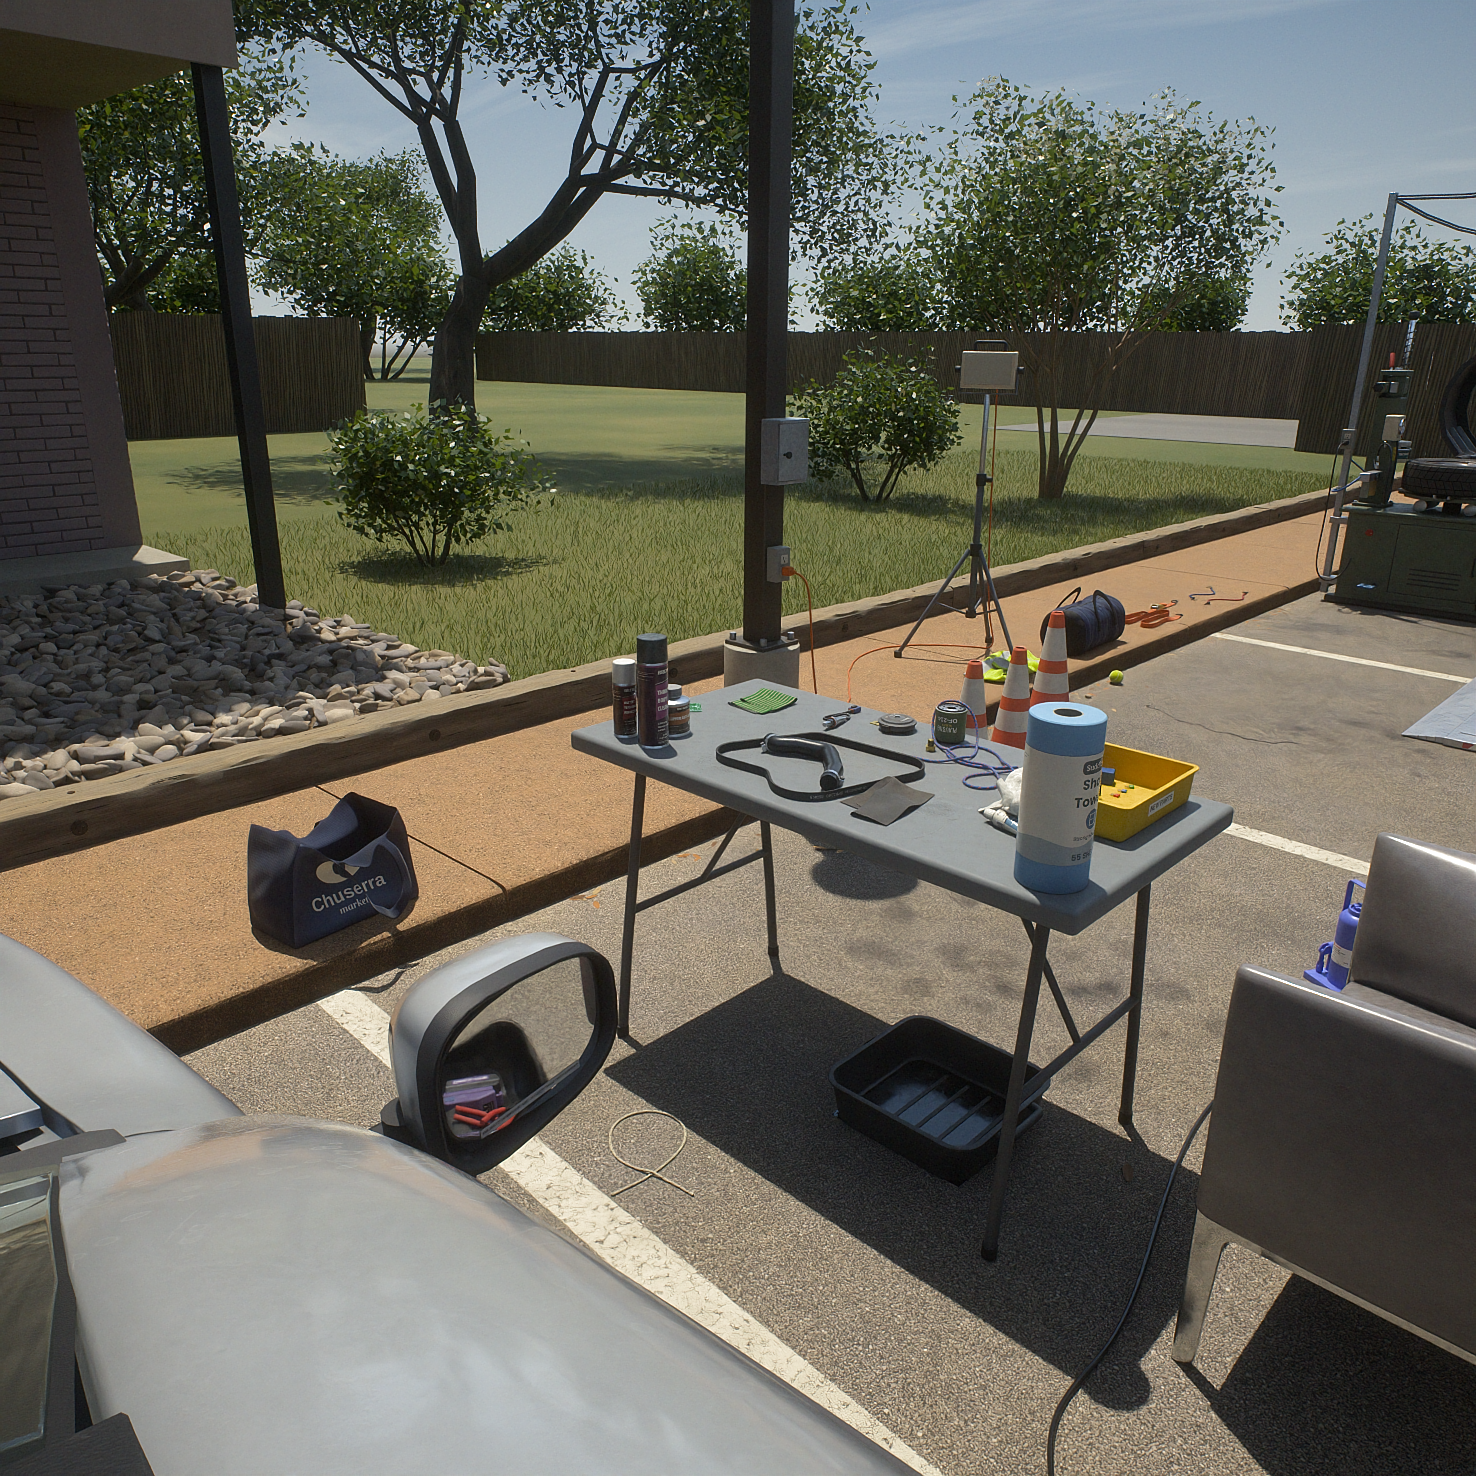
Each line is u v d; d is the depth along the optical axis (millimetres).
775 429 3797
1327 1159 1585
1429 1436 1732
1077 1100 2497
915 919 3277
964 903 3374
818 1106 2469
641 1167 2281
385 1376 171
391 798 3842
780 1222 2142
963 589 6696
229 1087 2513
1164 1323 1928
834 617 5889
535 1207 2173
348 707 4281
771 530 3992
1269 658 6073
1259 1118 1644
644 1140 2359
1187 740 4793
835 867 3598
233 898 3148
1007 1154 1998
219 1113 922
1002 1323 1925
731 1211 2168
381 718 4222
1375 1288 1582
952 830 2020
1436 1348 1885
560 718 4675
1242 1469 1679
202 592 6094
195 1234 235
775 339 3791
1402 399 7073
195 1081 997
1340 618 6991
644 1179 2244
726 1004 2847
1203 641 6412
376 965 2962
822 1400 1782
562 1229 2120
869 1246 2087
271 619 5661
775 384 3840
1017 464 14815
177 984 2727
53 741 3992
